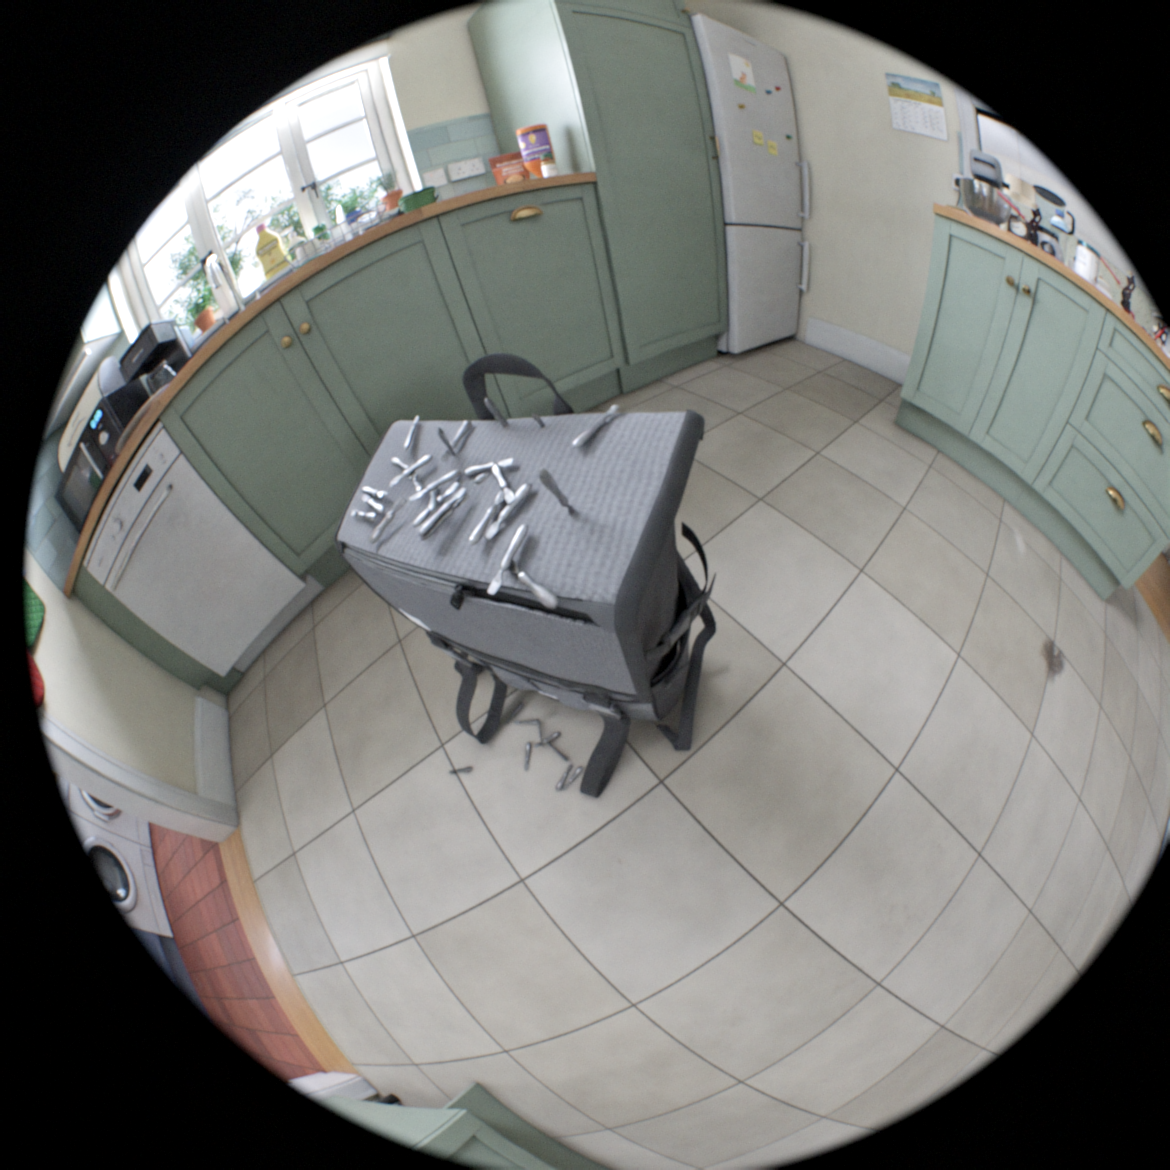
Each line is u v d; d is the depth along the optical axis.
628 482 0.266
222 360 0.353
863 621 0.688
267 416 0.547
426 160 0.522
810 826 0.491
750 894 0.442
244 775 0.627
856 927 0.350
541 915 0.460
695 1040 0.264
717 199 0.816
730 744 0.606
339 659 0.836
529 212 0.603
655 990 0.351
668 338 1.213
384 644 0.842
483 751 0.658
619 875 0.497
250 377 0.448
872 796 0.490
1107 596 0.449
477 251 0.640
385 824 0.570
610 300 0.983
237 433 0.499
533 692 0.719
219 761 0.599
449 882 0.499
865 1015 0.207
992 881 0.281
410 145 0.424
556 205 0.641
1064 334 0.253
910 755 0.511
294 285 0.378
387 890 0.478
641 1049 0.261
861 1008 0.223
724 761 0.590
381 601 0.931
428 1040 0.235
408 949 0.395
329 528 0.863
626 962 0.394
